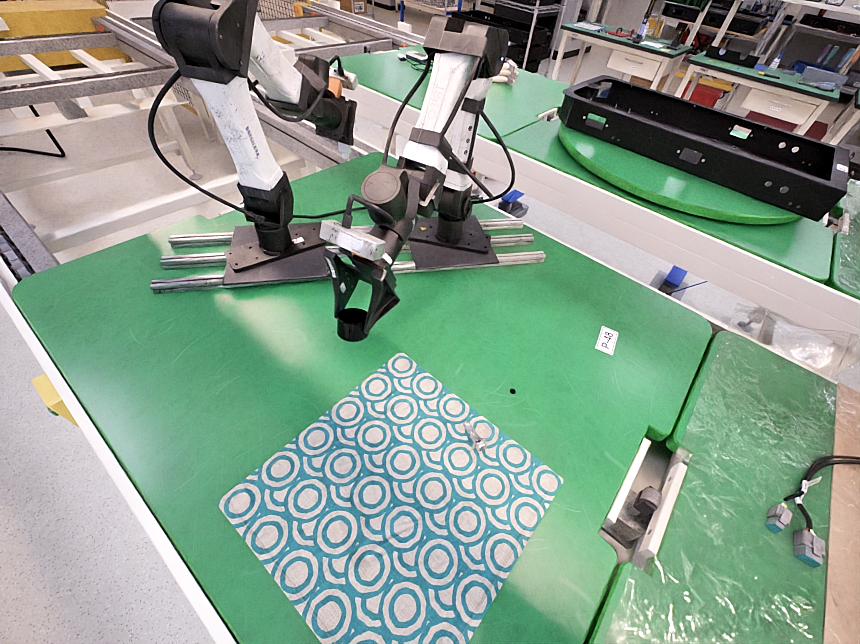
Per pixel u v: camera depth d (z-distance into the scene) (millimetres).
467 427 575
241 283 716
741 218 1096
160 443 524
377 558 459
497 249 916
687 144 1203
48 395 581
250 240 799
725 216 1096
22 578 1015
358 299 752
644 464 722
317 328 691
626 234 1221
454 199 743
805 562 504
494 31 540
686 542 510
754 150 1439
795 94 2538
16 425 1280
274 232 725
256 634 402
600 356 718
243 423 556
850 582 495
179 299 703
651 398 665
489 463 553
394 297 589
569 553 486
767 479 584
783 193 1117
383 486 516
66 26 1945
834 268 1021
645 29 3094
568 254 933
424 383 635
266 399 586
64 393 564
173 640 964
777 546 519
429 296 780
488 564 467
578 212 1287
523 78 1949
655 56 2902
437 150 569
